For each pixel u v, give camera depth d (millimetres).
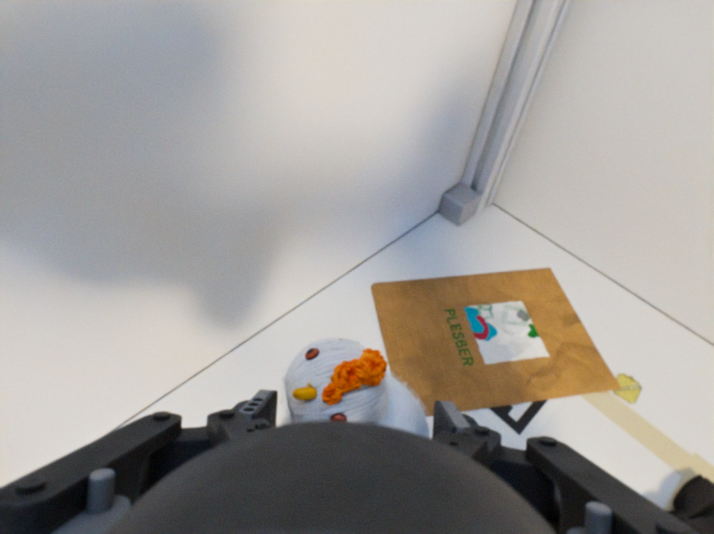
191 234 327
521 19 451
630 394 462
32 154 222
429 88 430
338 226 464
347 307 508
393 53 364
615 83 453
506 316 515
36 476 90
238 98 286
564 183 549
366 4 314
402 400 179
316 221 430
